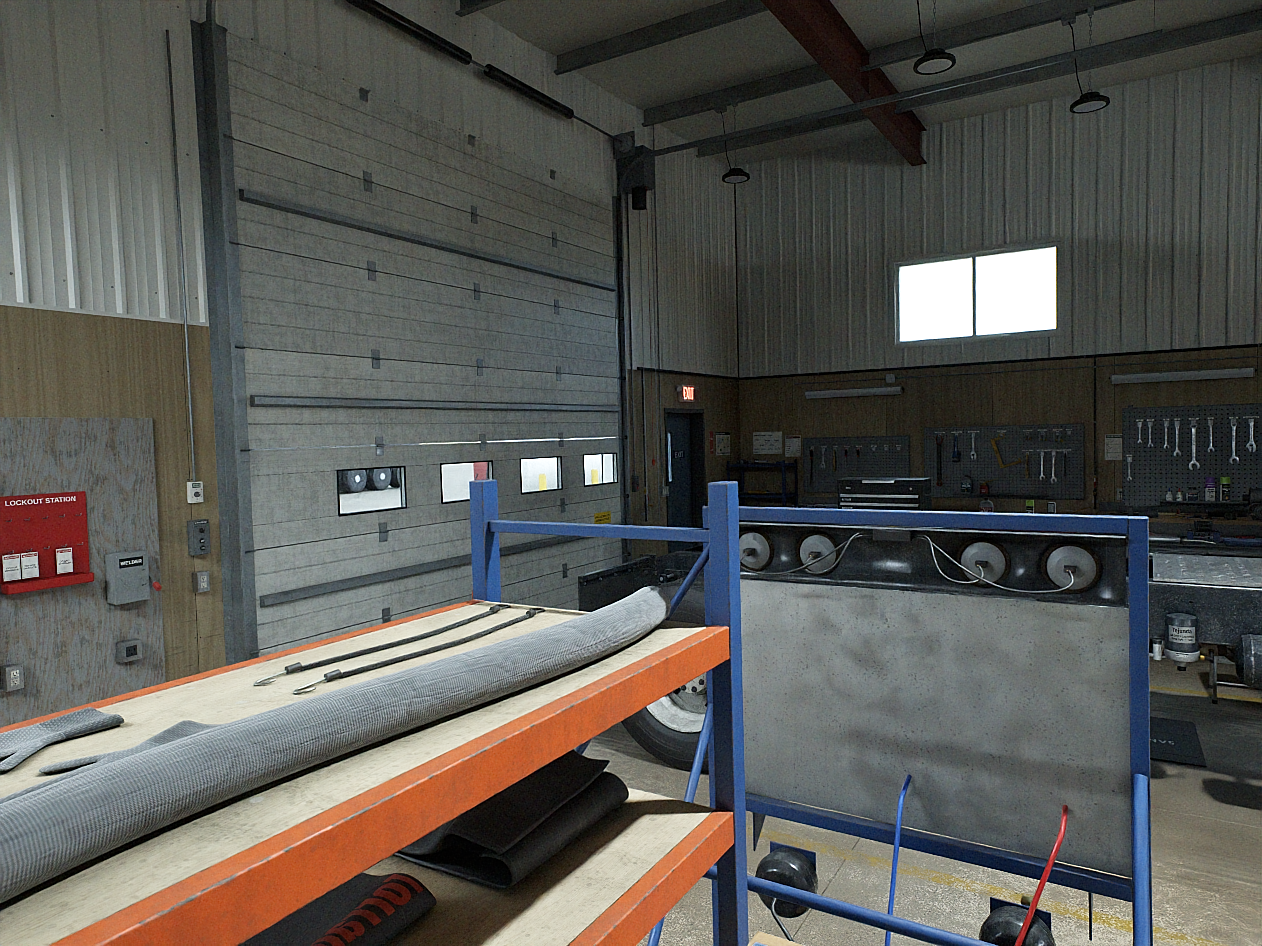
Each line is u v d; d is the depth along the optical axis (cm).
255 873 70.8
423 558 633.8
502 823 133.2
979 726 221.9
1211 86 859.7
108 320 448.7
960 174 984.9
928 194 1004.4
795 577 244.1
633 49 740.9
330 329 561.7
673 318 986.8
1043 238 941.6
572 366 798.9
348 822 78.9
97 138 446.6
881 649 234.2
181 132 484.6
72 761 93.4
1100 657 206.4
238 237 505.6
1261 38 798.2
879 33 759.4
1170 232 882.9
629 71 820.3
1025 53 808.7
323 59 565.1
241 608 503.1
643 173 860.0
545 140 775.7
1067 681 210.5
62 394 430.0
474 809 136.5
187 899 66.0
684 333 1010.5
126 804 73.1
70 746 100.7
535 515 750.3
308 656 138.7
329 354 562.6
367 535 588.3
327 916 119.3
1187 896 336.7
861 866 362.6
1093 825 209.4
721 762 153.5
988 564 214.8
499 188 708.6
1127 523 198.5
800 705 247.5
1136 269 899.8
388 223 604.8
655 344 890.2
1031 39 779.5
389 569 605.4
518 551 722.6
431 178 641.3
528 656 114.9
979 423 986.1
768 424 1123.2
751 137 998.2
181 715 110.6
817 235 1076.9
